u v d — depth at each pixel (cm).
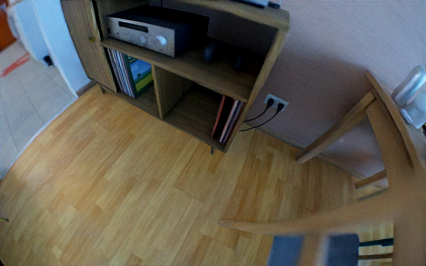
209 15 67.4
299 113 85.1
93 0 63.0
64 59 73.5
